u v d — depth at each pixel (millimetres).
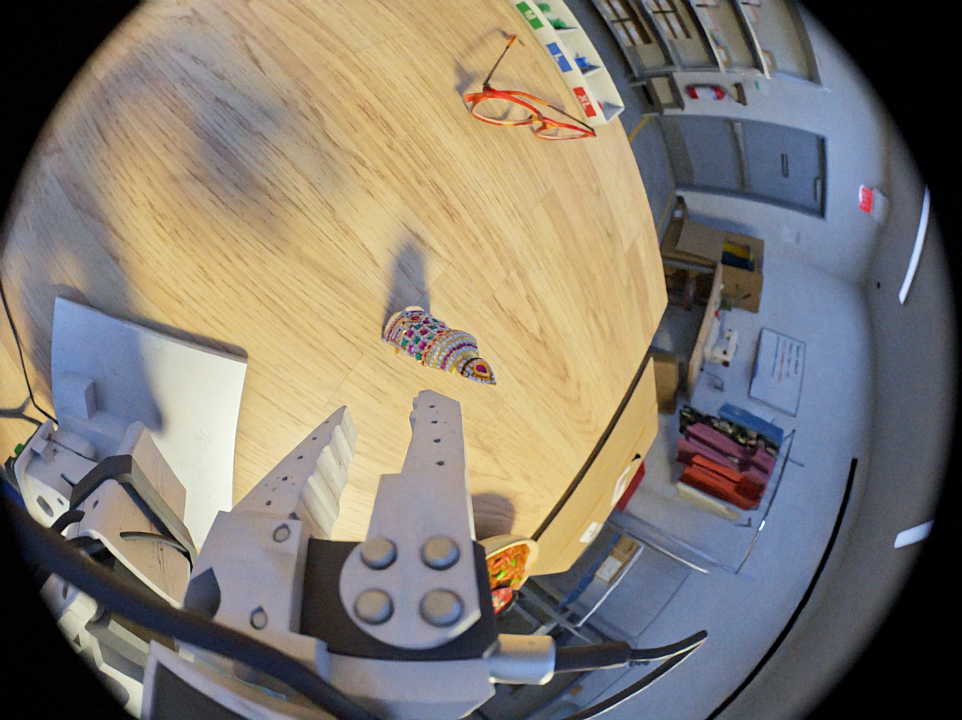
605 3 921
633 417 559
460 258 217
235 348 139
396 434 228
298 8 63
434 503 51
